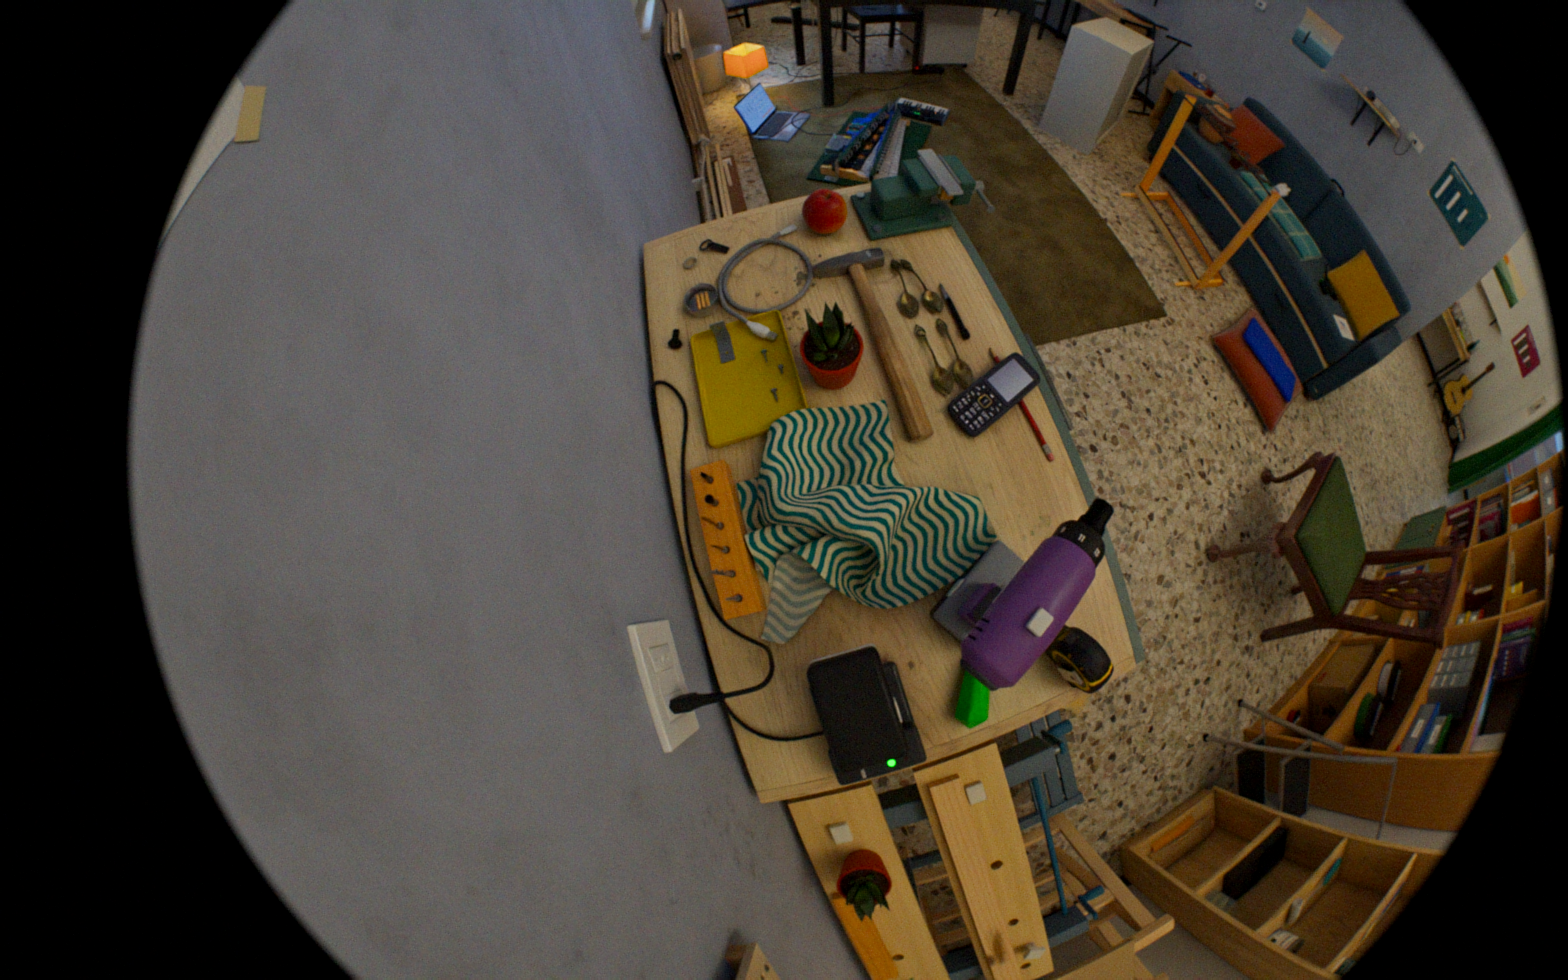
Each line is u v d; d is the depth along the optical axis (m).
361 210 0.104
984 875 0.437
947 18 1.855
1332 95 0.738
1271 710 1.076
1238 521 1.354
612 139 0.582
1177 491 1.401
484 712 0.145
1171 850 0.855
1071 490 0.523
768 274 0.624
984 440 0.544
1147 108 2.300
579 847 0.152
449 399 0.187
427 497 0.156
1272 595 1.250
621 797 0.217
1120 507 1.391
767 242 0.639
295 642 0.054
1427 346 1.643
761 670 0.467
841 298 0.609
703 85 2.142
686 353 0.587
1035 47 2.540
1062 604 0.288
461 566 0.169
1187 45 1.508
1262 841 0.544
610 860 0.167
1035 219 1.774
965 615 0.404
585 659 0.256
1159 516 1.376
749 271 0.627
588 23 0.442
